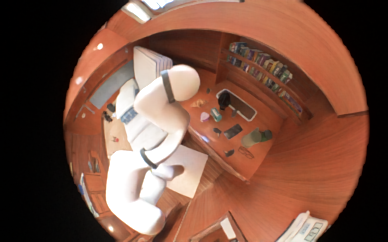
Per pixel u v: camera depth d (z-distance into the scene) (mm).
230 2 67
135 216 51
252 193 355
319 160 149
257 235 104
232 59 527
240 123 686
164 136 858
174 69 120
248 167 550
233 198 438
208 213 432
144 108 124
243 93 838
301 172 201
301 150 282
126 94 733
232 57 513
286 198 170
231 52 462
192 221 412
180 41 755
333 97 108
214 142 601
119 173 71
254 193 343
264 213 184
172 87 133
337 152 82
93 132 720
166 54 1018
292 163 285
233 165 548
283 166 330
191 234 246
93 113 598
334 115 144
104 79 540
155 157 139
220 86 841
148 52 396
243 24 147
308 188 123
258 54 391
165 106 148
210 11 123
